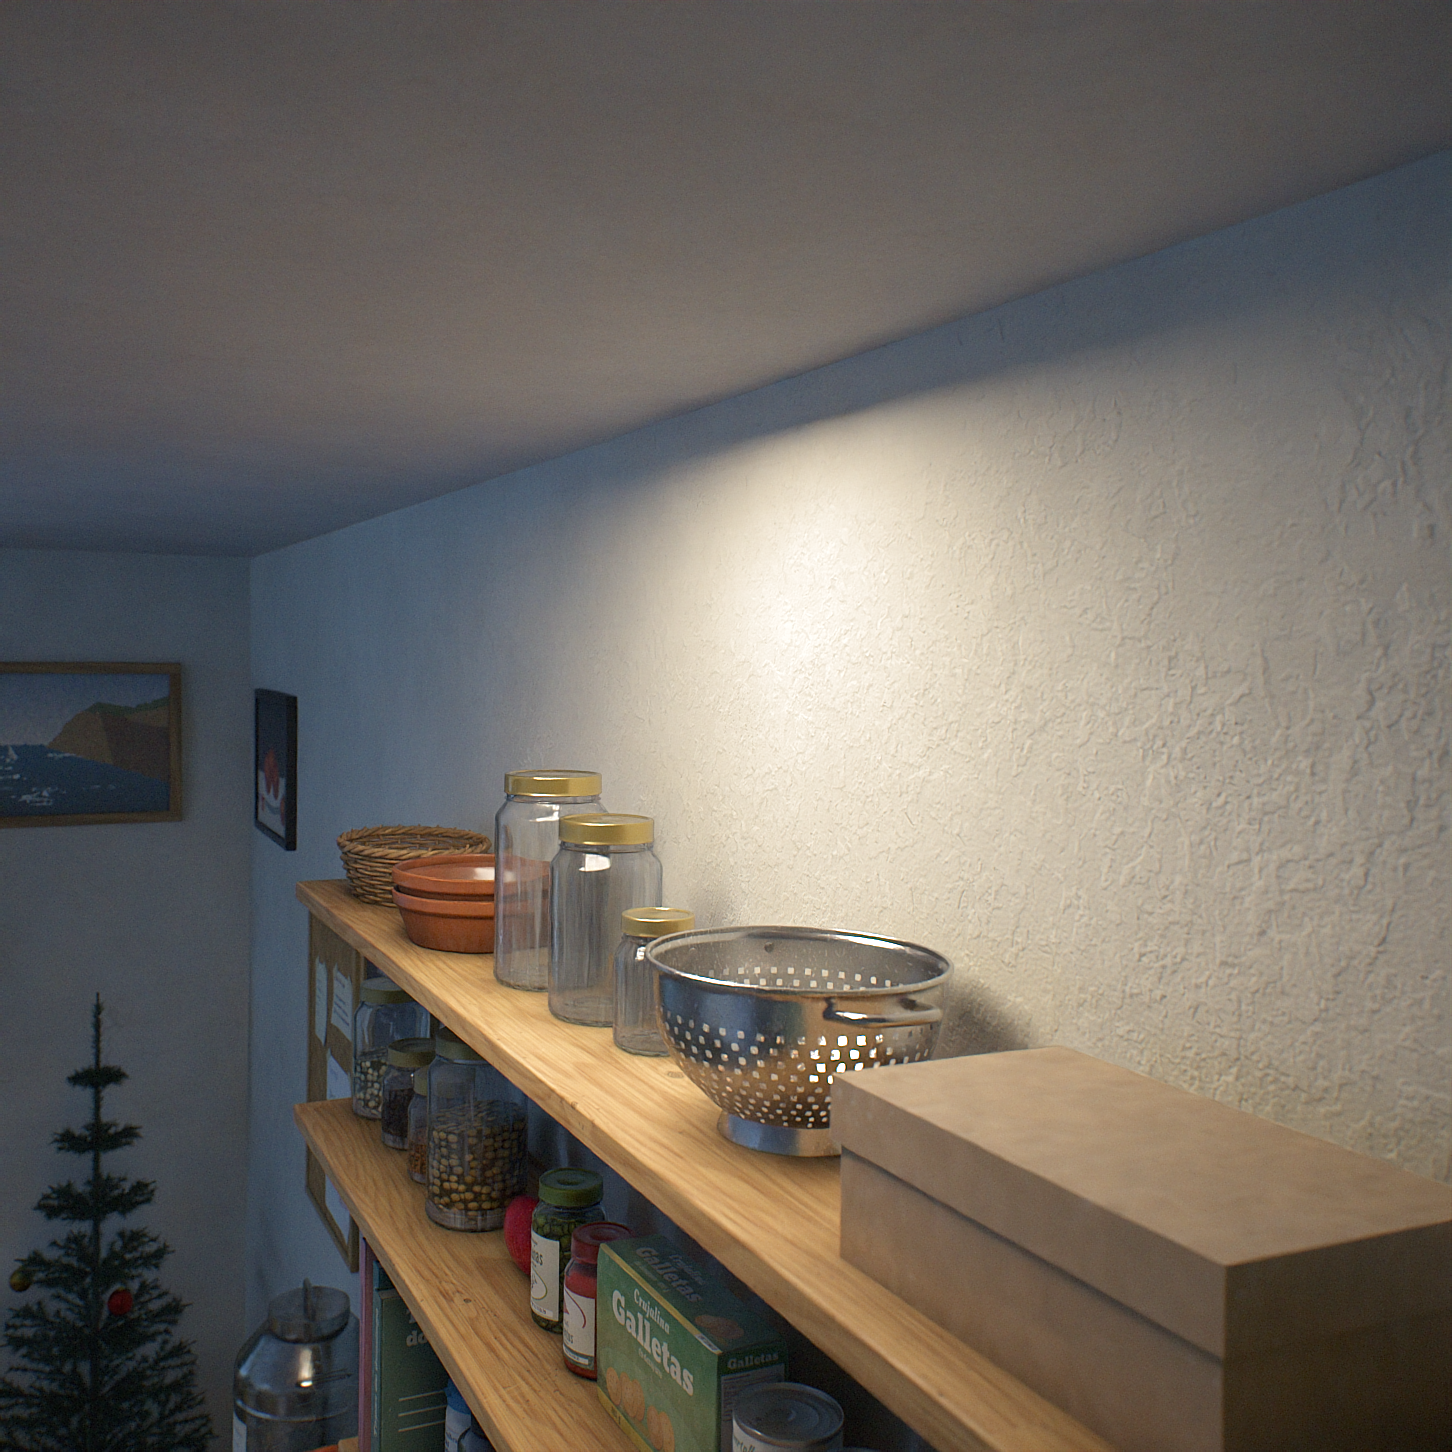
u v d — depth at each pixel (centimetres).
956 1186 66.5
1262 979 75.7
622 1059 111.1
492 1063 116.8
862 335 103.5
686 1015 89.7
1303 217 73.4
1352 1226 57.0
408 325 101.9
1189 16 52.5
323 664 290.4
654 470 143.9
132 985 365.0
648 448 145.2
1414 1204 59.5
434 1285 140.6
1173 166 68.2
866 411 109.0
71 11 53.2
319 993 288.8
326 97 60.6
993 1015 95.6
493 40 54.8
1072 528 88.4
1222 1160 63.9
